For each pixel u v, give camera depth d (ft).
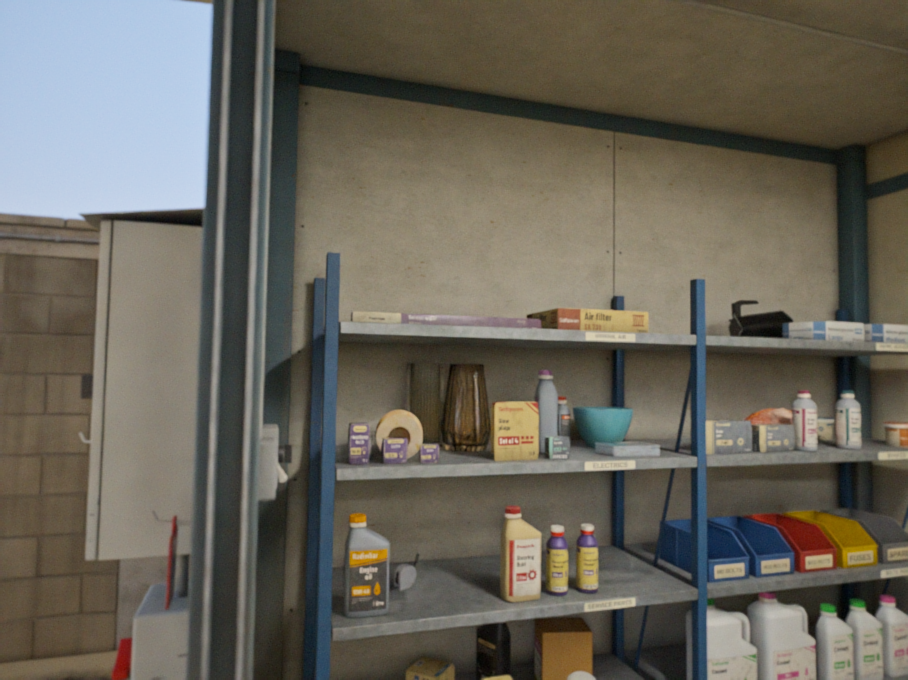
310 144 6.110
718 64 5.988
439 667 5.720
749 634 5.948
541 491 6.684
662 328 7.243
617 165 7.161
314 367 5.878
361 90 6.287
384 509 6.164
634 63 5.994
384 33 5.529
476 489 6.463
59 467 10.011
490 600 5.136
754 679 5.800
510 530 5.136
